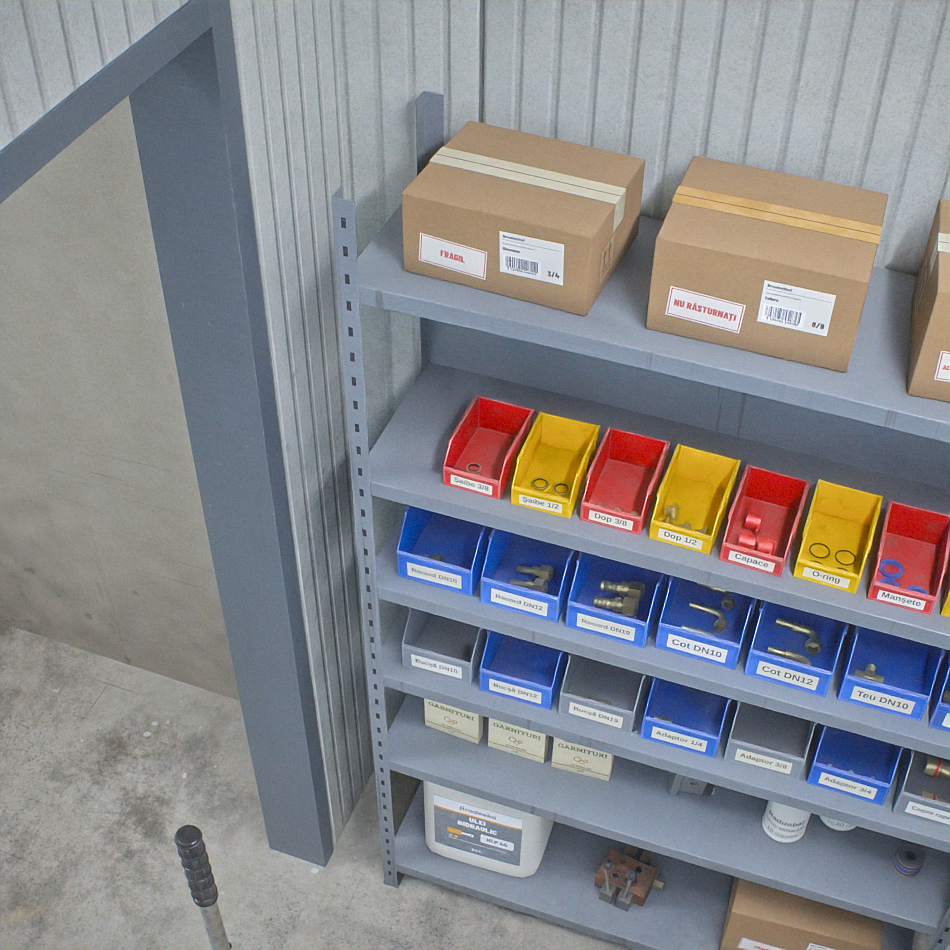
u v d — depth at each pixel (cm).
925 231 204.2
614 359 194.3
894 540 222.5
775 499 227.2
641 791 287.0
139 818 343.7
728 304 186.9
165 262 209.8
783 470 234.8
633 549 220.7
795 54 192.0
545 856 325.6
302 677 281.4
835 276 178.1
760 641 241.9
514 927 323.9
